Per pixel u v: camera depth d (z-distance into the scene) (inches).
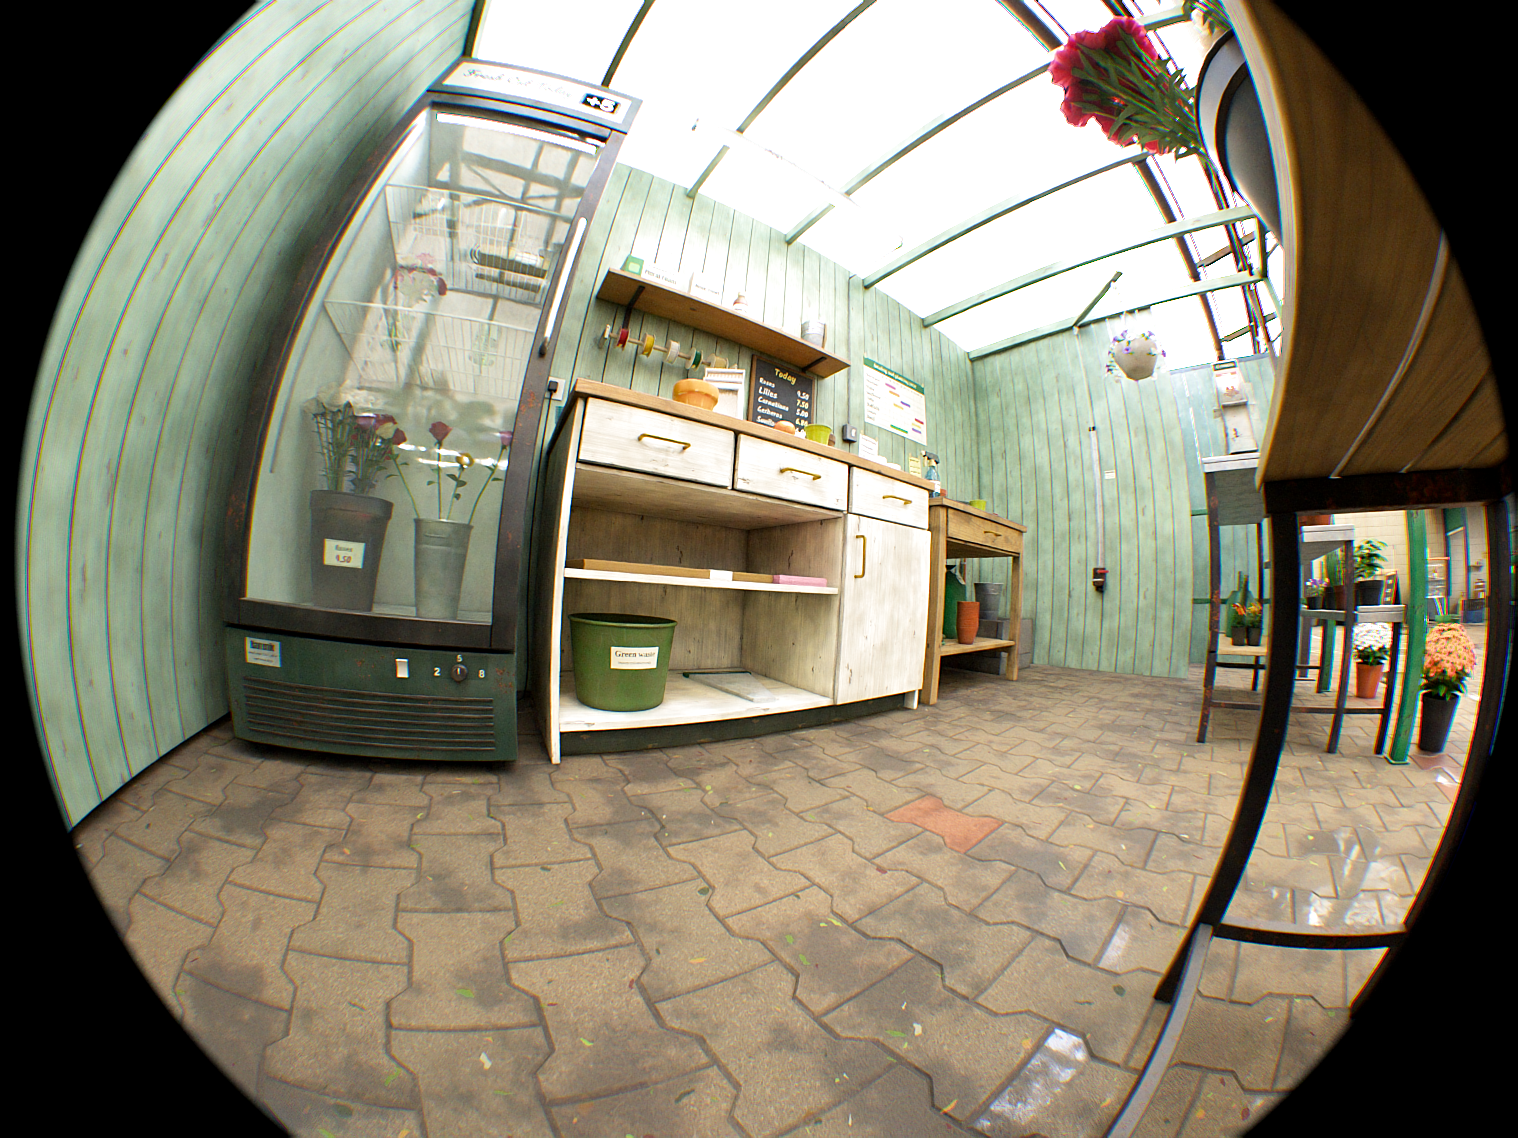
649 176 63.92
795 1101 7.05
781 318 80.44
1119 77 8.06
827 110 49.74
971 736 48.94
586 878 19.64
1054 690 72.21
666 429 41.09
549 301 31.98
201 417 14.12
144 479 8.31
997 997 10.99
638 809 29.05
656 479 41.35
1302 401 4.43
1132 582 81.12
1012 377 111.34
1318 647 79.69
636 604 62.58
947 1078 7.26
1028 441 107.01
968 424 118.81
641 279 56.05
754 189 70.14
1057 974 11.28
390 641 24.99
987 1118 4.87
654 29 33.00
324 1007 4.32
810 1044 9.86
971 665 96.74
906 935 16.37
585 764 35.65
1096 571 87.23
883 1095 7.00
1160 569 75.43
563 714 37.87
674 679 58.84
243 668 17.22
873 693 56.39
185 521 13.93
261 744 18.41
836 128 53.76
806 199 72.47
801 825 28.65
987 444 118.28
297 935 6.67
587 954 13.74
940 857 23.59
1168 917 11.89
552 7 24.78
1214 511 36.61
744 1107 6.74
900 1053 8.97
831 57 38.85
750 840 26.27
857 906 19.15
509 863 19.14
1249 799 7.87
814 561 58.81
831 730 52.24
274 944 5.23
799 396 81.32
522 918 14.95
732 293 74.11
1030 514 105.88
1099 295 76.57
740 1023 10.94
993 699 67.97
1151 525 77.91
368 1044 4.10
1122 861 18.61
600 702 40.82
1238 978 5.14
